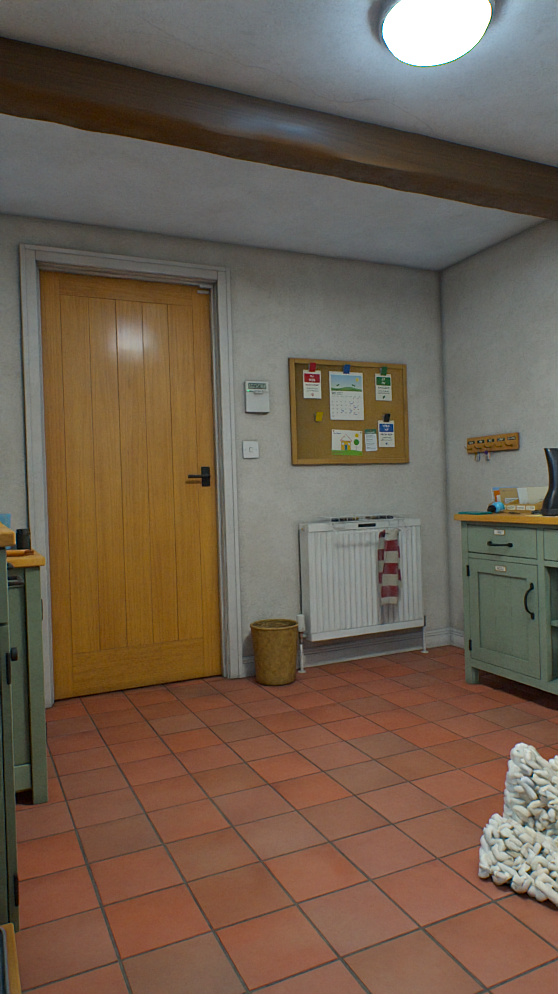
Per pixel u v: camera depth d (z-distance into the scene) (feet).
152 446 10.832
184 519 11.046
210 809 6.579
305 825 6.208
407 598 12.097
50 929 4.835
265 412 11.422
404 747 7.977
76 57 6.233
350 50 6.312
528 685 10.238
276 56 6.365
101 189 9.026
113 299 10.583
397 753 7.811
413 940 4.596
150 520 10.813
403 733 8.425
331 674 11.193
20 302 9.790
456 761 7.528
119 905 5.090
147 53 6.263
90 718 9.368
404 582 12.089
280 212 9.964
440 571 12.958
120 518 10.611
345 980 4.244
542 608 9.039
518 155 8.452
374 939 4.619
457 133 7.873
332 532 11.477
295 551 11.649
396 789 6.883
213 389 11.187
